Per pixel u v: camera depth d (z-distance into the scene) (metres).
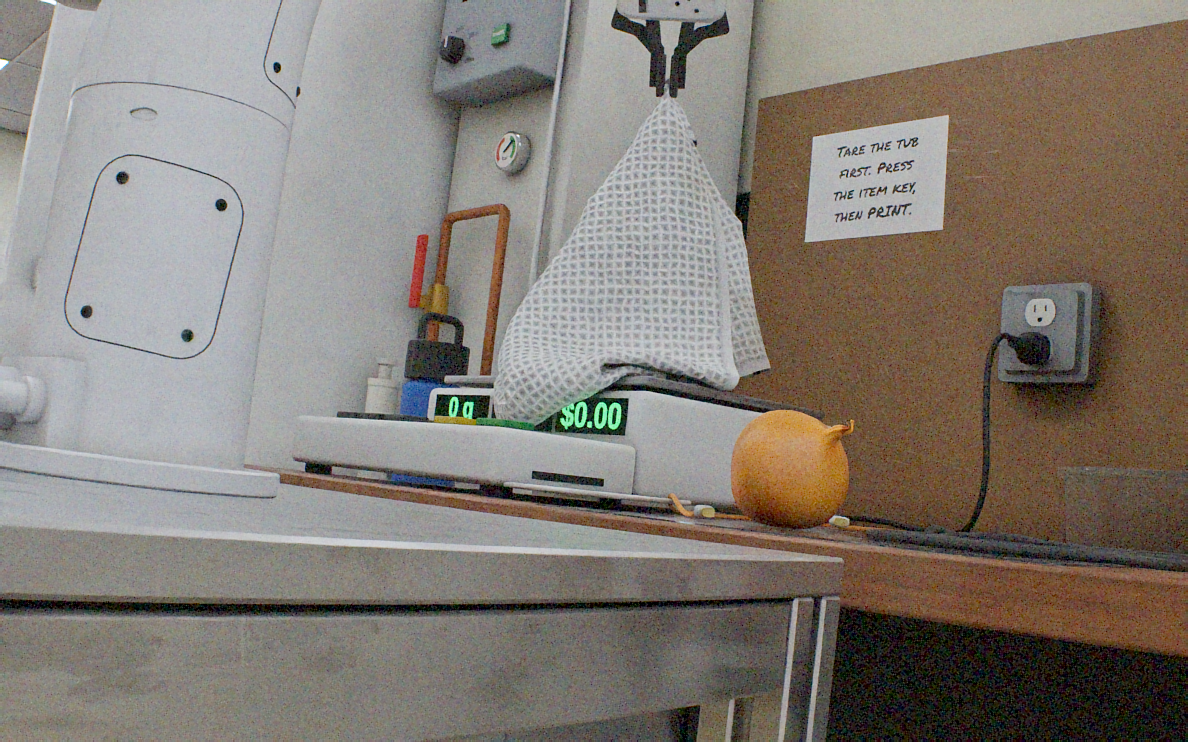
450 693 0.304
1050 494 1.176
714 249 1.048
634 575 0.365
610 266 1.030
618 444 0.898
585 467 0.868
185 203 0.432
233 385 0.452
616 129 1.428
